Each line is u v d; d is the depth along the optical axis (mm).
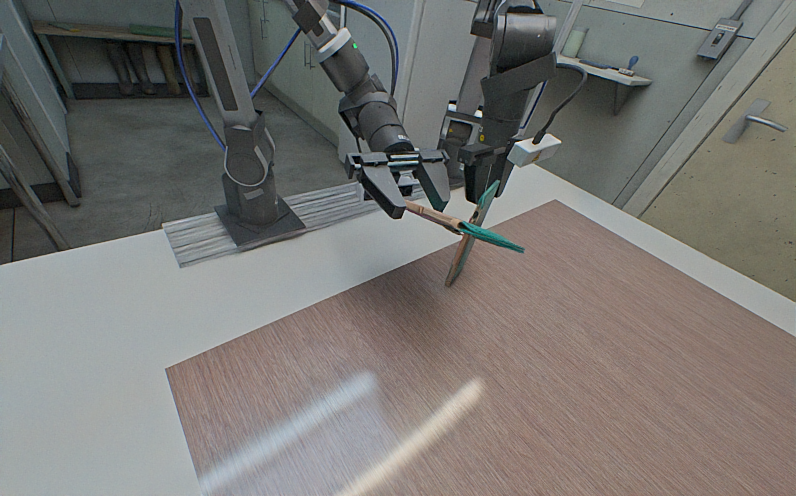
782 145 1165
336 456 352
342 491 330
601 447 413
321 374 420
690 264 813
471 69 691
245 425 359
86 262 488
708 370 548
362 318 500
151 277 489
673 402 485
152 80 2976
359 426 380
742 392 524
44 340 391
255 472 329
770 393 534
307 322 476
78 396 353
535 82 399
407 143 420
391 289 558
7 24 1625
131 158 2011
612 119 1546
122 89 2661
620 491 377
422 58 1649
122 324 424
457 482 354
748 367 570
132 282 476
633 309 635
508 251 709
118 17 2607
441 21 1584
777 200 1215
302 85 2695
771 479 422
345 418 384
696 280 757
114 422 341
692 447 436
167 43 2884
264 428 360
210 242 564
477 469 368
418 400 417
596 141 1628
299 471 336
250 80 3476
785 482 422
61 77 2390
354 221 693
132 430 338
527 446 397
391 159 419
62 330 404
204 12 375
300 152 2491
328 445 359
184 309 457
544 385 467
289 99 3124
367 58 1815
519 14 382
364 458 356
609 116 1552
